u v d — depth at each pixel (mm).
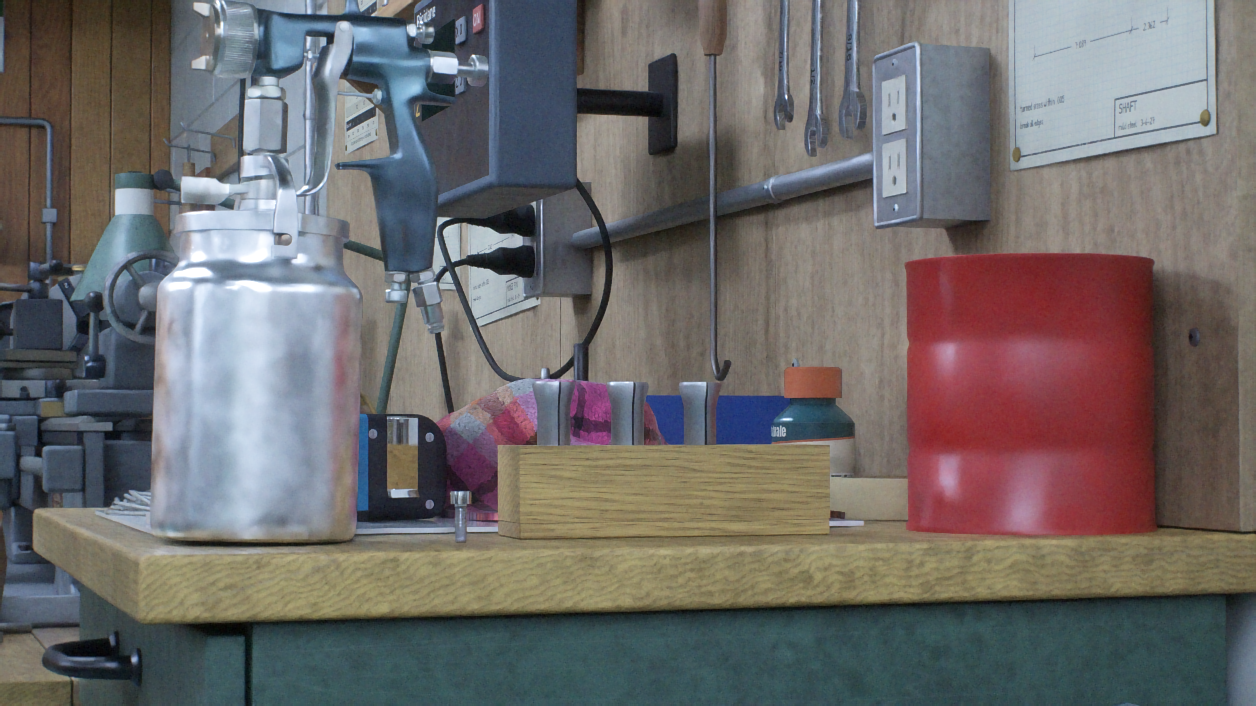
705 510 1127
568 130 1792
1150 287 1178
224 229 1049
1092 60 1279
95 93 5161
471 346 2571
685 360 1909
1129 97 1241
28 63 5115
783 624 1072
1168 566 1127
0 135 5091
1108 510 1142
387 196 1104
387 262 1106
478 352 2542
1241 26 1152
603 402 1288
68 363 2621
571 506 1108
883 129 1427
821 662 1077
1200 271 1178
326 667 1002
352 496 1070
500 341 2456
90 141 5153
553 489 1105
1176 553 1129
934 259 1168
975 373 1149
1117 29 1255
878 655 1087
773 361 1726
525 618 1032
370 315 3077
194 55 4850
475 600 1014
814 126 1575
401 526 1175
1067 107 1306
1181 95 1193
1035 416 1138
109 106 5170
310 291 1046
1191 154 1187
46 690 1578
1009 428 1140
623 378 2062
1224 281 1157
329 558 994
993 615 1107
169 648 1098
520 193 1824
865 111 1502
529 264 2153
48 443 2513
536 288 2156
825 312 1634
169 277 1061
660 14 1977
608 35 2113
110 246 2476
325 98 1094
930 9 1479
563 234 2148
